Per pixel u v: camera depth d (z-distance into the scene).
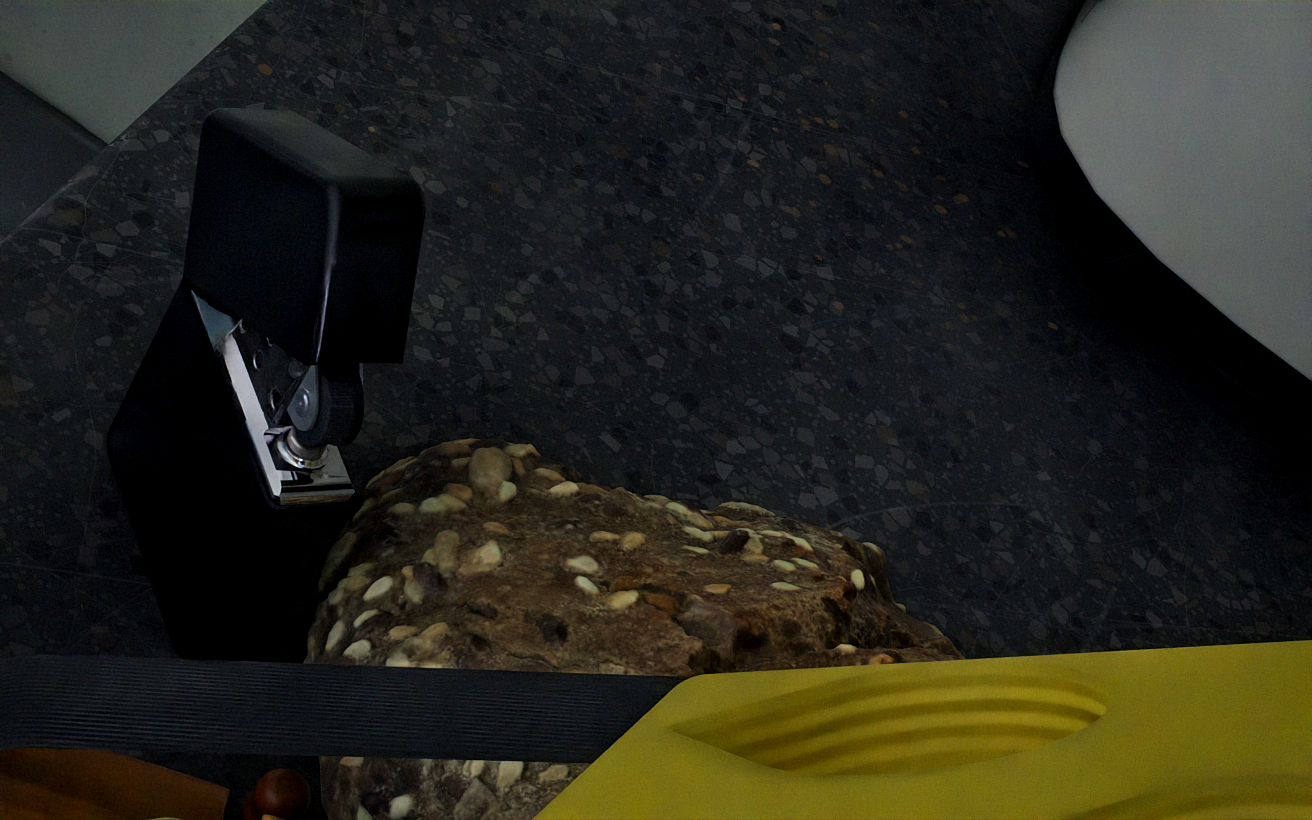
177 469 0.338
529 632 0.326
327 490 0.321
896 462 0.429
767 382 0.427
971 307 0.465
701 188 0.452
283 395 0.319
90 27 1.411
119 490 0.354
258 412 0.323
